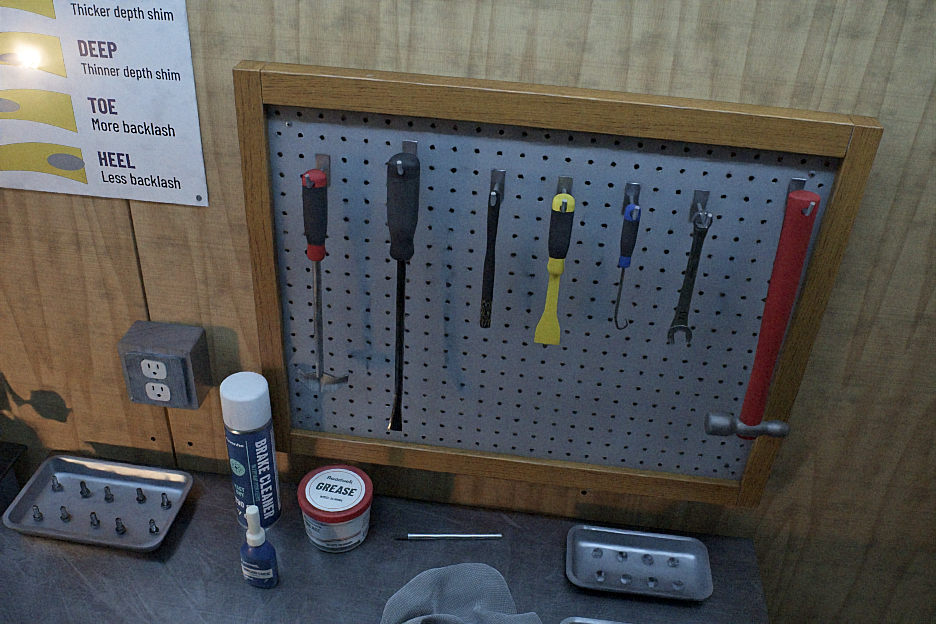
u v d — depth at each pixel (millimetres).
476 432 1163
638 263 992
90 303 1153
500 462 1172
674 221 957
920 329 1019
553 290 971
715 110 871
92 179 1043
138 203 1056
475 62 910
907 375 1057
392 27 899
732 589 1155
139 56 948
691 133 887
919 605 1281
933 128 885
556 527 1238
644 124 888
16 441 1324
